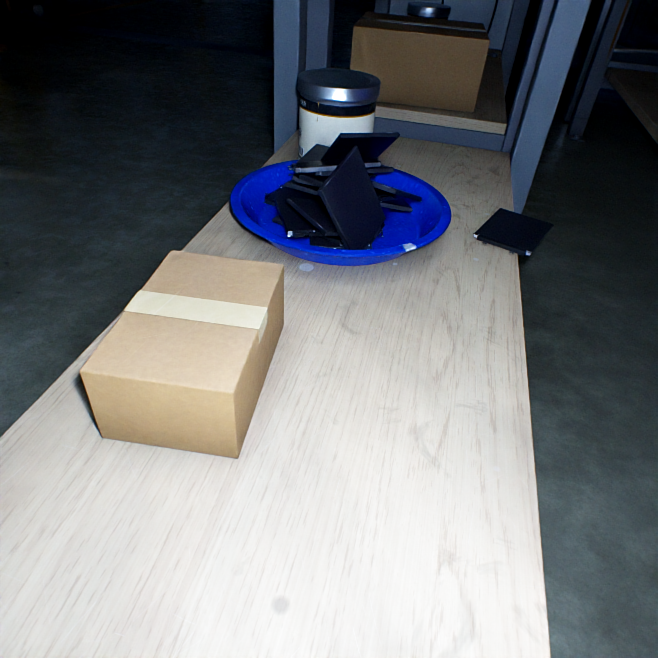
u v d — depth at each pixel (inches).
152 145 47.89
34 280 30.09
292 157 28.66
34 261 31.63
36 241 33.45
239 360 12.05
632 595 17.93
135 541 10.94
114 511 11.44
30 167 42.30
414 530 11.56
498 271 20.55
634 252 37.67
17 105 54.18
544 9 31.64
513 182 31.45
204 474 12.33
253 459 12.76
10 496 11.56
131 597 10.06
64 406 13.68
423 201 23.45
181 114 55.46
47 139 47.32
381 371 15.55
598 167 51.12
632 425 24.21
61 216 36.25
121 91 60.57
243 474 12.40
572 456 22.54
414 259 20.85
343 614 10.07
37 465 12.23
